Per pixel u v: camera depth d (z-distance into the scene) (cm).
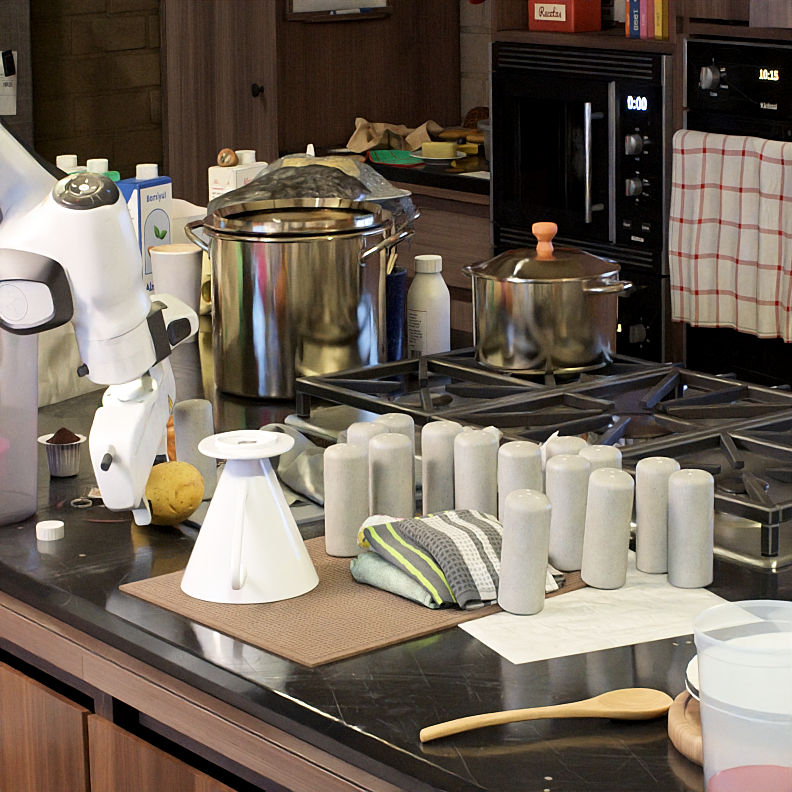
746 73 474.1
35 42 750.0
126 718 233.6
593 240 517.4
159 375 261.4
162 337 251.3
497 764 189.4
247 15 622.4
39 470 287.4
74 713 234.4
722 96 480.3
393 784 194.4
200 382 335.6
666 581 236.9
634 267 507.5
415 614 227.3
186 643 221.2
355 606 230.2
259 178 365.9
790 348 472.3
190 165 653.1
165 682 220.2
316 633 222.3
